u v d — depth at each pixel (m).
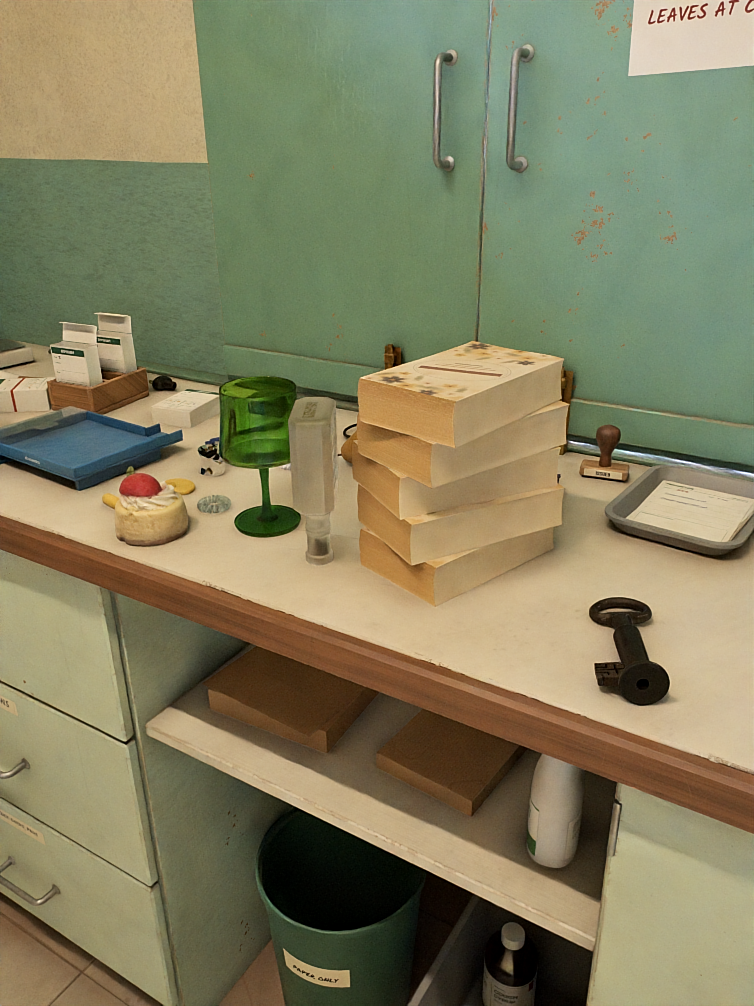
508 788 0.940
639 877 0.674
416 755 0.959
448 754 0.960
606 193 0.981
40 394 1.300
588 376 1.075
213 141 1.253
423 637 0.722
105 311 1.571
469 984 1.361
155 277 1.469
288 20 1.116
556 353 1.086
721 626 0.731
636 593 0.784
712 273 0.952
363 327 1.232
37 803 1.236
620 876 0.684
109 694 1.012
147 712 1.051
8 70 1.474
